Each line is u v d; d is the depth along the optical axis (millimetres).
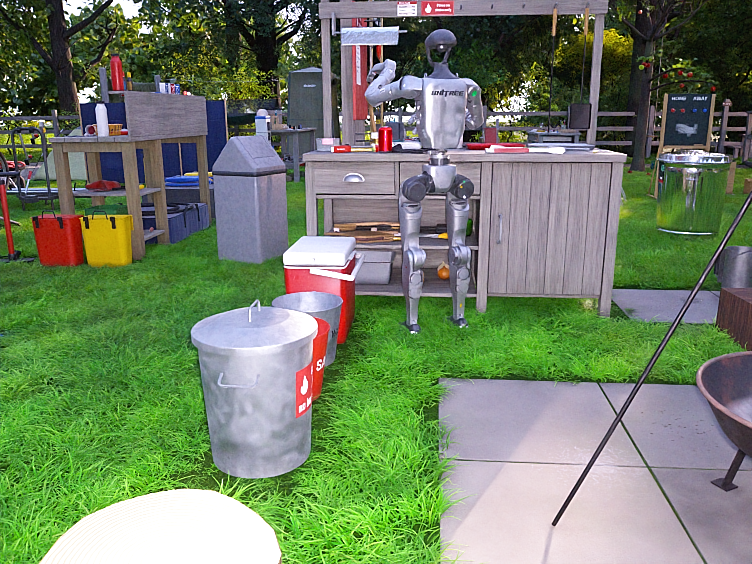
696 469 1783
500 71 15182
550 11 3256
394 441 1885
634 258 4260
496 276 3106
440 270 3395
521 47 16706
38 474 1746
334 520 1557
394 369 2440
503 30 14975
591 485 1713
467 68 14981
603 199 2964
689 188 4708
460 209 2859
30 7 16625
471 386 2348
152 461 1816
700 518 1564
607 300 3078
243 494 1679
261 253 4222
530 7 3260
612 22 28503
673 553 1440
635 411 2137
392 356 2546
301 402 1778
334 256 2694
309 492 1685
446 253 3633
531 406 2183
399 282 3356
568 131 9035
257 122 8337
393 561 1394
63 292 3531
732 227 1318
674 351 2599
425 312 3152
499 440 1957
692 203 4726
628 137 14191
